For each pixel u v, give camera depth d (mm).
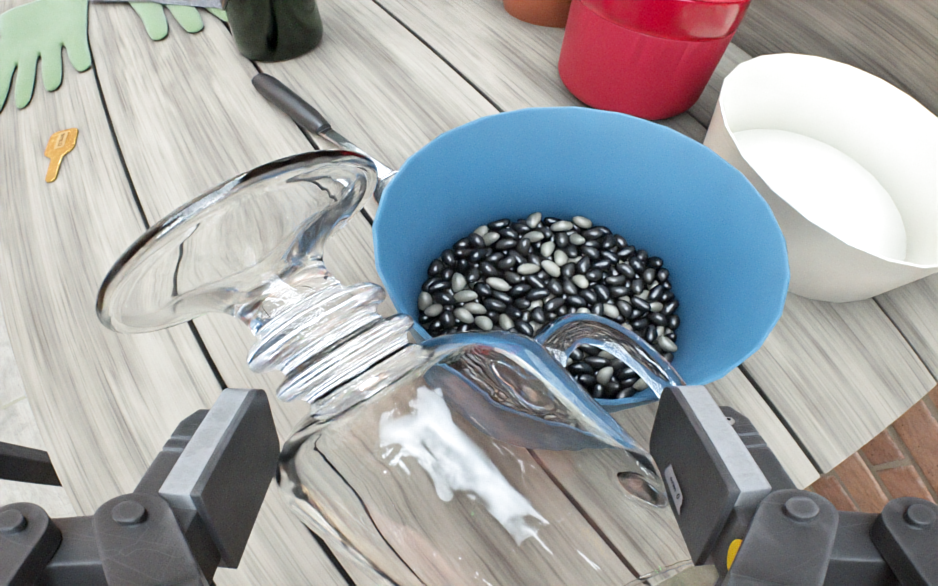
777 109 328
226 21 383
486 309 270
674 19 245
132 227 306
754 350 178
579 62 309
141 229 305
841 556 67
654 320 270
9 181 321
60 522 73
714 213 231
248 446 101
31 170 325
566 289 269
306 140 333
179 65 365
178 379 270
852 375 279
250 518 98
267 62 365
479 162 238
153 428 259
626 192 260
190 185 318
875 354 284
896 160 313
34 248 299
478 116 343
